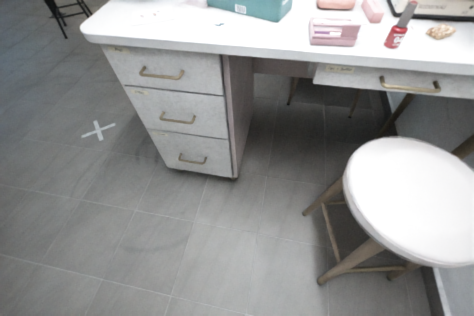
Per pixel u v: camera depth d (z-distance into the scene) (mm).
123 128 1393
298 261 933
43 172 1224
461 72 448
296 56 488
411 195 524
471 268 703
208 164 979
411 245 466
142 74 591
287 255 948
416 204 511
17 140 1361
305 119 1393
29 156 1289
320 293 866
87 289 896
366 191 534
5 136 1382
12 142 1353
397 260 926
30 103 1553
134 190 1144
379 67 473
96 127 1403
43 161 1265
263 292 874
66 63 1823
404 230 479
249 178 1165
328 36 461
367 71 501
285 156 1238
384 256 935
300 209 1061
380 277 891
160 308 853
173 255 960
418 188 535
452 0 492
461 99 837
